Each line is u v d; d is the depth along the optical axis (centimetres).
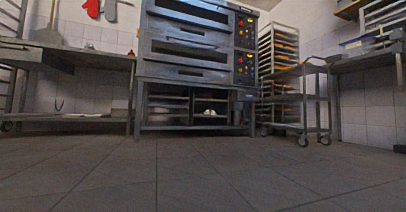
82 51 133.5
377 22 133.7
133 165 76.2
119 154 93.2
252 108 169.7
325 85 190.8
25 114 124.7
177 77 139.0
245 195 52.4
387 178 71.1
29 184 54.6
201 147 118.0
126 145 116.0
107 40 197.7
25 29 169.7
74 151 96.1
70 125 177.7
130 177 62.9
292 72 153.5
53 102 173.7
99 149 102.5
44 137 134.1
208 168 75.7
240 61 162.1
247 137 171.7
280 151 114.2
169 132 188.3
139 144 120.6
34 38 168.3
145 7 133.3
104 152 96.2
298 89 227.3
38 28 173.7
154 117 211.4
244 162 86.5
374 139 145.2
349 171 78.3
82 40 188.1
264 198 51.0
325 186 61.0
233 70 160.9
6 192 49.2
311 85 208.3
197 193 52.6
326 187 60.2
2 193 48.6
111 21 198.7
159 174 66.8
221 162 85.2
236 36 165.2
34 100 168.1
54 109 173.7
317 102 157.7
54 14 180.2
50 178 59.6
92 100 187.2
